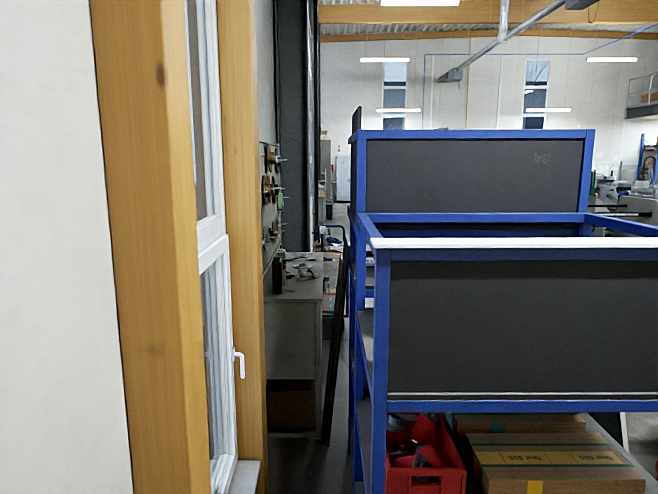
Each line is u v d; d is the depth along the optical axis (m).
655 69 18.306
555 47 18.147
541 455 1.658
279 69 4.205
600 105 18.562
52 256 0.772
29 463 0.711
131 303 1.002
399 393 1.367
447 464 1.703
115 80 0.915
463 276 1.302
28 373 0.709
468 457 1.763
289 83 4.228
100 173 0.937
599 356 1.348
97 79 0.915
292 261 3.890
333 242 5.501
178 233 0.986
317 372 2.955
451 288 1.309
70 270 0.826
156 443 1.065
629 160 18.973
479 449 1.693
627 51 18.178
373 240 1.302
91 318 0.900
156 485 1.086
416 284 1.307
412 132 2.014
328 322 5.186
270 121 3.840
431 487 1.541
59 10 0.794
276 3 3.986
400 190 2.072
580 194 2.065
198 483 1.137
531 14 14.425
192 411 1.087
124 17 0.893
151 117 0.928
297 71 4.209
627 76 18.354
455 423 1.897
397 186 2.069
